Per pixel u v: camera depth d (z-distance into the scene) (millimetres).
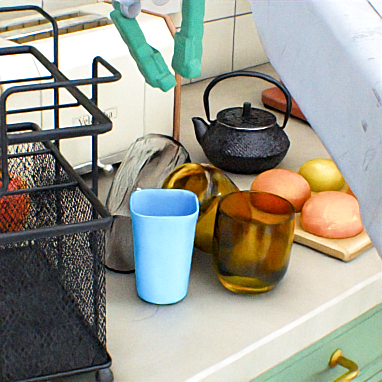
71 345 836
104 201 1157
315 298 962
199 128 1266
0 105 675
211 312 932
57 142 896
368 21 511
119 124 1207
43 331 855
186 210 951
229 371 862
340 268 1022
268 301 954
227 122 1234
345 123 512
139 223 897
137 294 958
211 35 1592
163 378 827
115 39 1177
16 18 1216
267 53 579
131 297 952
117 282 979
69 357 792
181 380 825
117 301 944
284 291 974
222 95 1542
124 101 1200
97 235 821
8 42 1109
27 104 1091
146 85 1220
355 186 511
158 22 1229
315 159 1186
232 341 885
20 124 942
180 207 953
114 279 984
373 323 1135
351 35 501
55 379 818
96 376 808
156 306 938
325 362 1079
